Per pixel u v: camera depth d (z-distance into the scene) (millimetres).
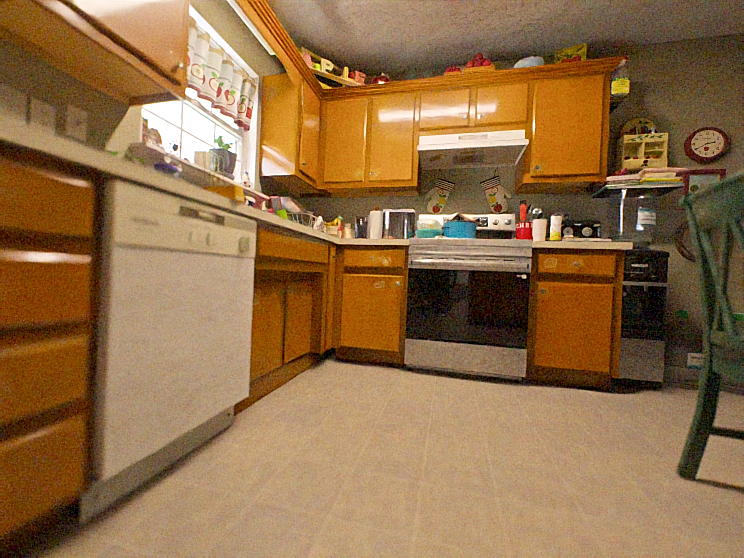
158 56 1241
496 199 2680
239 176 2303
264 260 1486
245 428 1345
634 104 2456
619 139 2447
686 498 1018
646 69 2438
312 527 838
